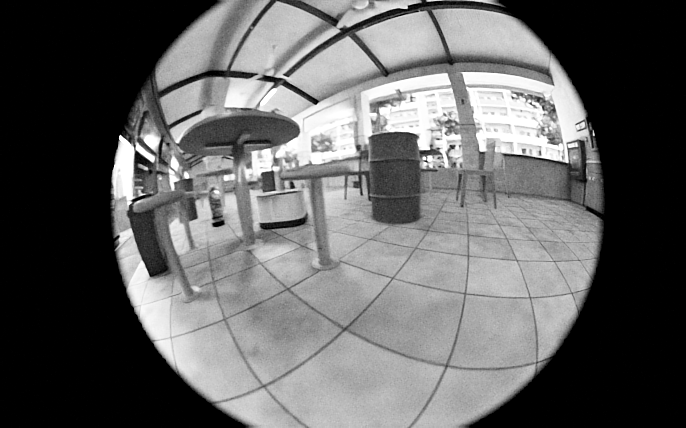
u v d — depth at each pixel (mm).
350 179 5060
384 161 1214
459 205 1724
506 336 178
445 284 502
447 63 2403
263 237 1091
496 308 297
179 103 1777
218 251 793
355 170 4759
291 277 621
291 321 378
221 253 772
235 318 327
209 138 552
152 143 1320
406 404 111
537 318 147
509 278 398
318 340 317
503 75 1637
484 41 1193
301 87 4335
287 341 298
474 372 131
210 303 345
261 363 198
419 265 665
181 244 783
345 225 1322
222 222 1409
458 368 165
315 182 646
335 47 2636
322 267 701
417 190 1280
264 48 2027
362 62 3180
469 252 687
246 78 2838
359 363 246
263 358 217
